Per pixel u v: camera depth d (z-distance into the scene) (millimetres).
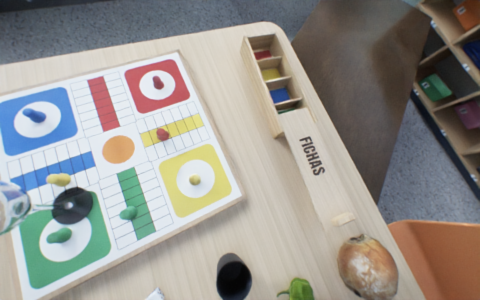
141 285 300
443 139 1376
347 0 1019
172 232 318
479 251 545
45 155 321
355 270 316
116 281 296
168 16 1340
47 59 384
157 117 372
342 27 949
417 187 1255
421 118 1441
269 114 397
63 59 389
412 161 1310
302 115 388
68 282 277
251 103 430
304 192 388
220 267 278
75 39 1172
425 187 1265
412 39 1010
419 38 1022
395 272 313
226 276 319
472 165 1273
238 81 442
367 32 968
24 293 266
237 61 459
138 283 300
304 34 891
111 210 313
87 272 284
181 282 309
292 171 398
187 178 347
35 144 324
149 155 349
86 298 284
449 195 1277
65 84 362
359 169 725
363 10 1016
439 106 1387
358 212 394
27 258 278
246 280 288
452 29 1211
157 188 334
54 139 331
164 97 387
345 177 413
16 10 1161
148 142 355
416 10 1095
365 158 744
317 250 359
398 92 879
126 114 364
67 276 279
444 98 1420
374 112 820
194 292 308
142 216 318
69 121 344
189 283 311
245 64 453
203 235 335
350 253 334
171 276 310
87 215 305
